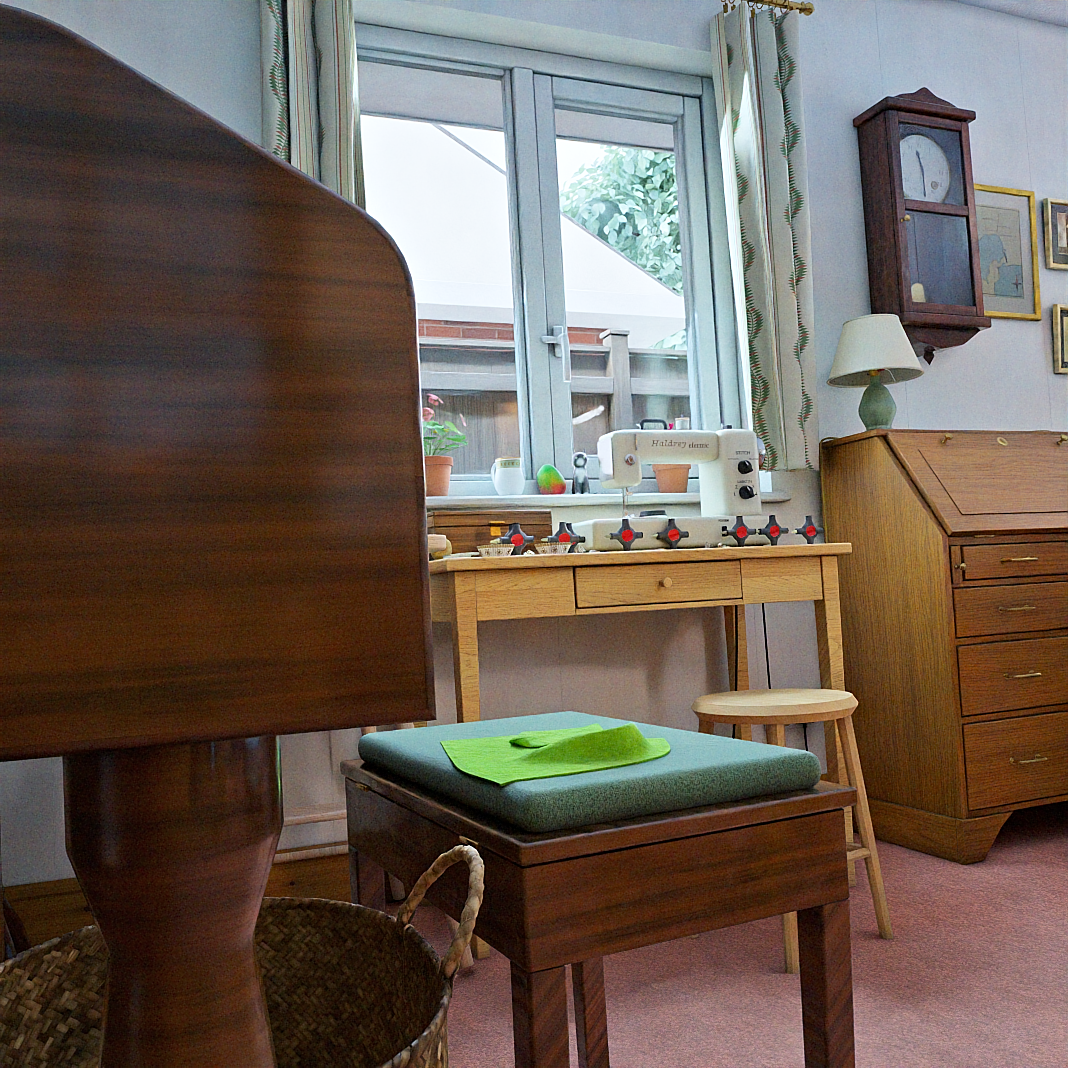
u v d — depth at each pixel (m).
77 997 0.853
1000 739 2.374
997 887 2.131
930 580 2.392
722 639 2.643
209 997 0.276
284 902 0.911
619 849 0.867
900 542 2.481
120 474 0.263
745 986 1.684
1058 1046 1.404
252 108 2.288
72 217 0.263
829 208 2.868
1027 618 2.431
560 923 0.836
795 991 1.651
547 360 2.646
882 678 2.555
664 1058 1.441
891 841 2.529
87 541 0.259
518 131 2.661
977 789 2.339
